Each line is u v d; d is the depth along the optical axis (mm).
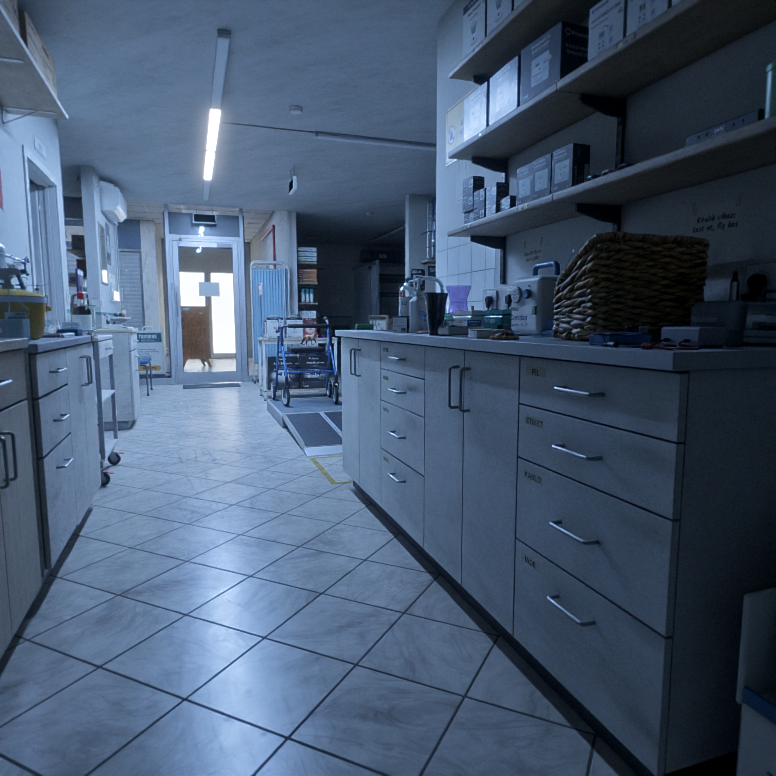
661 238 1422
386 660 1634
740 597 1099
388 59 3722
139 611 1910
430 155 5888
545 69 1959
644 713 1107
